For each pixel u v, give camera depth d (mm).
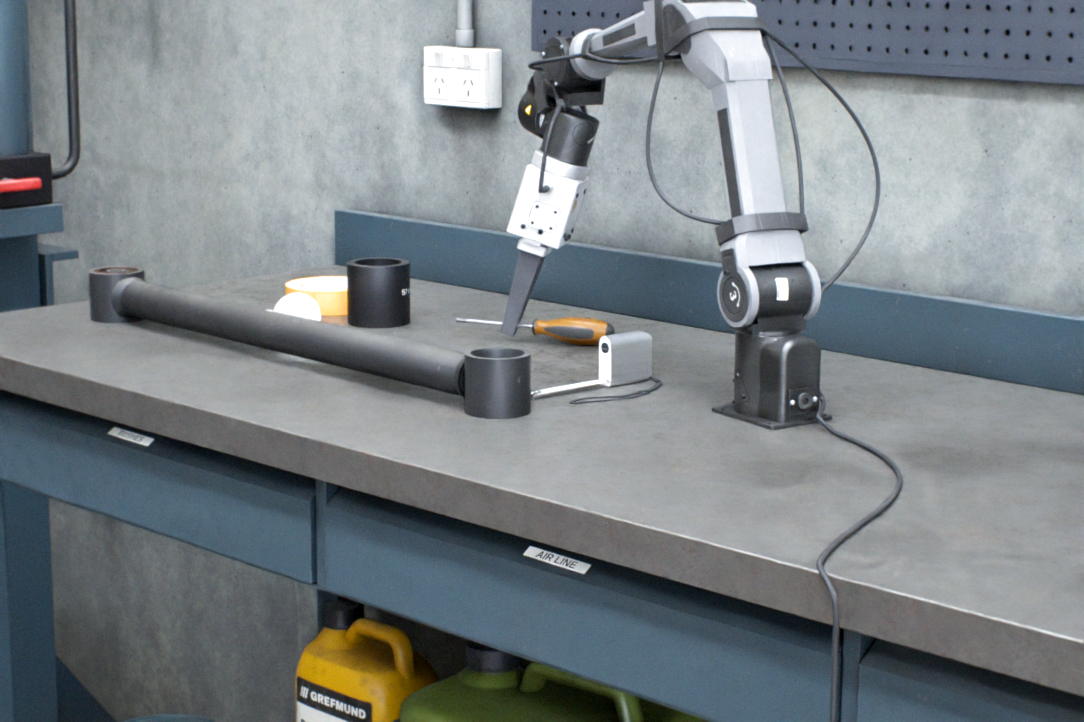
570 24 2629
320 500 2069
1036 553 1627
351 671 2718
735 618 1713
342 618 2779
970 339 2267
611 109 2628
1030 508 1754
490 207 2803
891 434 2008
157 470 2250
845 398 2161
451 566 1938
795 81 2423
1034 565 1597
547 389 2169
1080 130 2176
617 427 2031
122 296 2529
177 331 2500
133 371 2275
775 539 1661
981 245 2279
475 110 2798
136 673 3558
